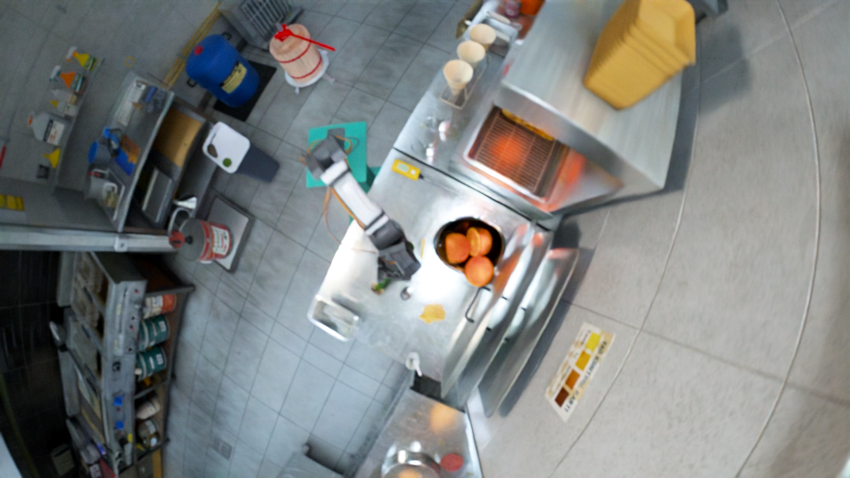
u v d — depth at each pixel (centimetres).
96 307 106.0
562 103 40.7
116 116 110.1
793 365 12.0
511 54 93.0
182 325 191.0
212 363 190.2
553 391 57.8
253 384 189.9
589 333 56.9
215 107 195.4
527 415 62.2
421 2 198.1
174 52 133.2
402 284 104.4
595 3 41.4
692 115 45.6
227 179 194.1
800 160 16.3
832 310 8.8
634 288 49.3
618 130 40.6
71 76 54.9
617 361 44.0
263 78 195.8
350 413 189.6
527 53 40.9
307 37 147.6
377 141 194.6
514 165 99.6
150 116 109.7
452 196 105.2
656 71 27.4
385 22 197.5
